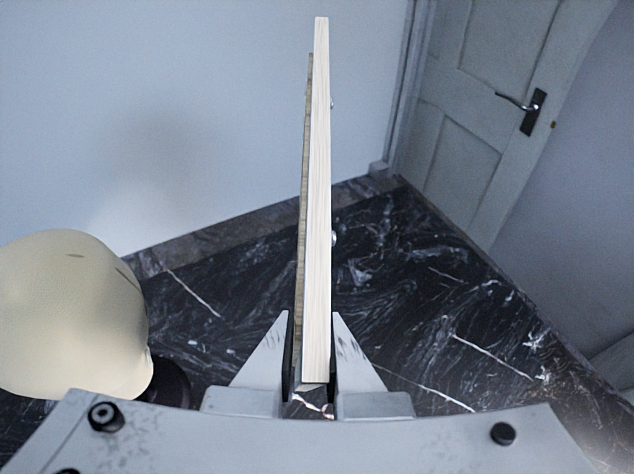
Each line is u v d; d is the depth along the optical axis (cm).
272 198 73.6
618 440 38.7
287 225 70.2
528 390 45.2
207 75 48.3
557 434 5.7
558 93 72.8
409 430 6.3
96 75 39.3
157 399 42.2
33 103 36.5
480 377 47.5
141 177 54.2
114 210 55.4
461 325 54.2
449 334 53.1
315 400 45.6
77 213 51.5
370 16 53.9
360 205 75.0
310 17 49.3
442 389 46.5
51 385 20.6
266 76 53.4
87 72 38.3
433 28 105.6
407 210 74.3
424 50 60.0
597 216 90.9
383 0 52.5
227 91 51.9
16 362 18.5
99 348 22.7
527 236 122.1
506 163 98.3
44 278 20.2
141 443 5.6
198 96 50.0
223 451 5.7
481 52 92.0
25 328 18.6
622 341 87.5
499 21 81.0
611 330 94.6
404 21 57.6
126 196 55.0
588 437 39.1
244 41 47.3
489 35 86.5
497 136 98.0
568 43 64.9
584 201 94.1
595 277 96.9
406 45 60.2
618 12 67.5
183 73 46.2
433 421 6.5
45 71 34.9
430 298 58.1
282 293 58.4
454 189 126.8
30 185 43.4
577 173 93.5
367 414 7.8
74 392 6.5
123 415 6.2
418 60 62.0
